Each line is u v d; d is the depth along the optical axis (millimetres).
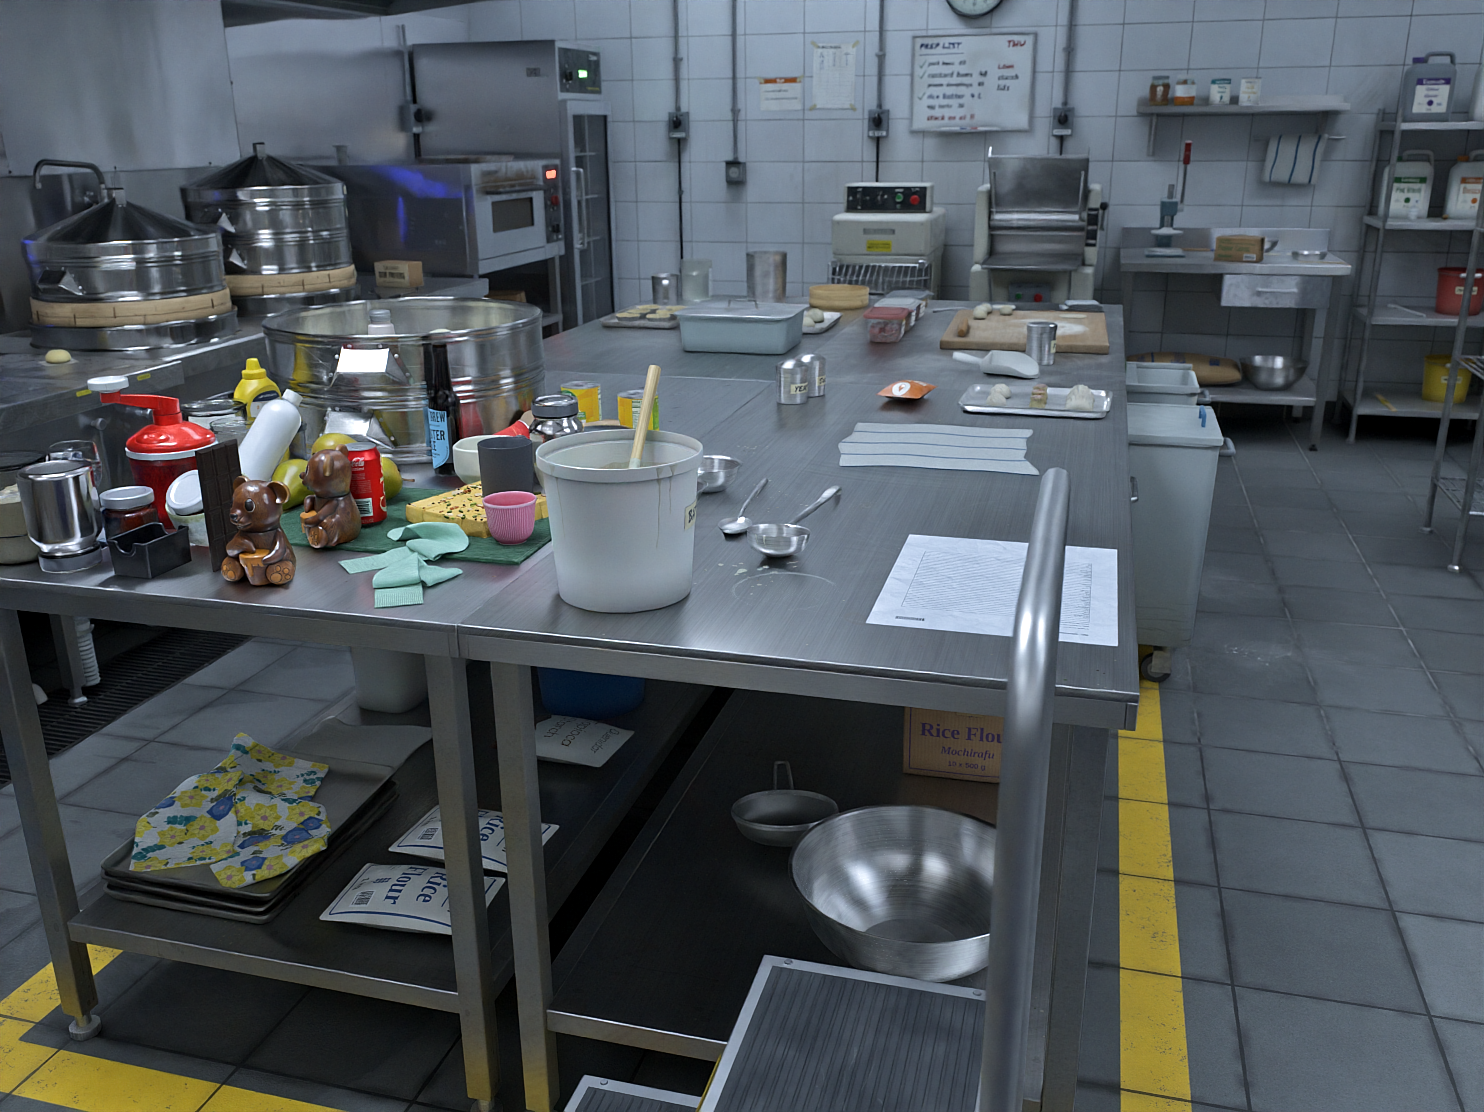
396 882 1949
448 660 1601
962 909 1919
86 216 3543
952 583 1672
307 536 1835
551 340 3612
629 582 1565
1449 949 2216
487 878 1998
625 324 3821
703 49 6344
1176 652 3467
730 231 6599
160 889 1968
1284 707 3136
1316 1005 2079
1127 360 5926
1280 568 4109
